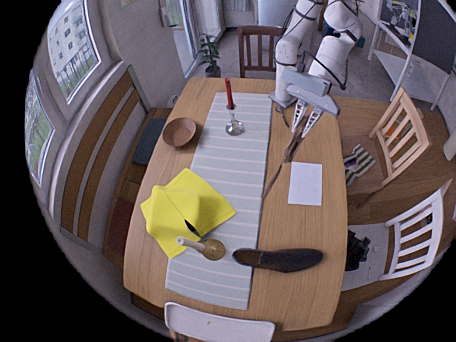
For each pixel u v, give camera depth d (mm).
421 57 1379
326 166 753
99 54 834
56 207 365
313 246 549
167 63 1642
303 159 781
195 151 822
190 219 580
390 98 2033
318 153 795
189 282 457
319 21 3228
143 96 1306
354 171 1025
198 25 2297
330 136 848
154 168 766
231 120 844
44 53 265
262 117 932
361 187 963
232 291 444
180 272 481
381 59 2329
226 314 367
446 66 1244
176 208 614
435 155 1471
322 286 433
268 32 1307
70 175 567
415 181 1335
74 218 514
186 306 373
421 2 837
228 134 871
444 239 634
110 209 870
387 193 1326
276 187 709
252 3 2866
